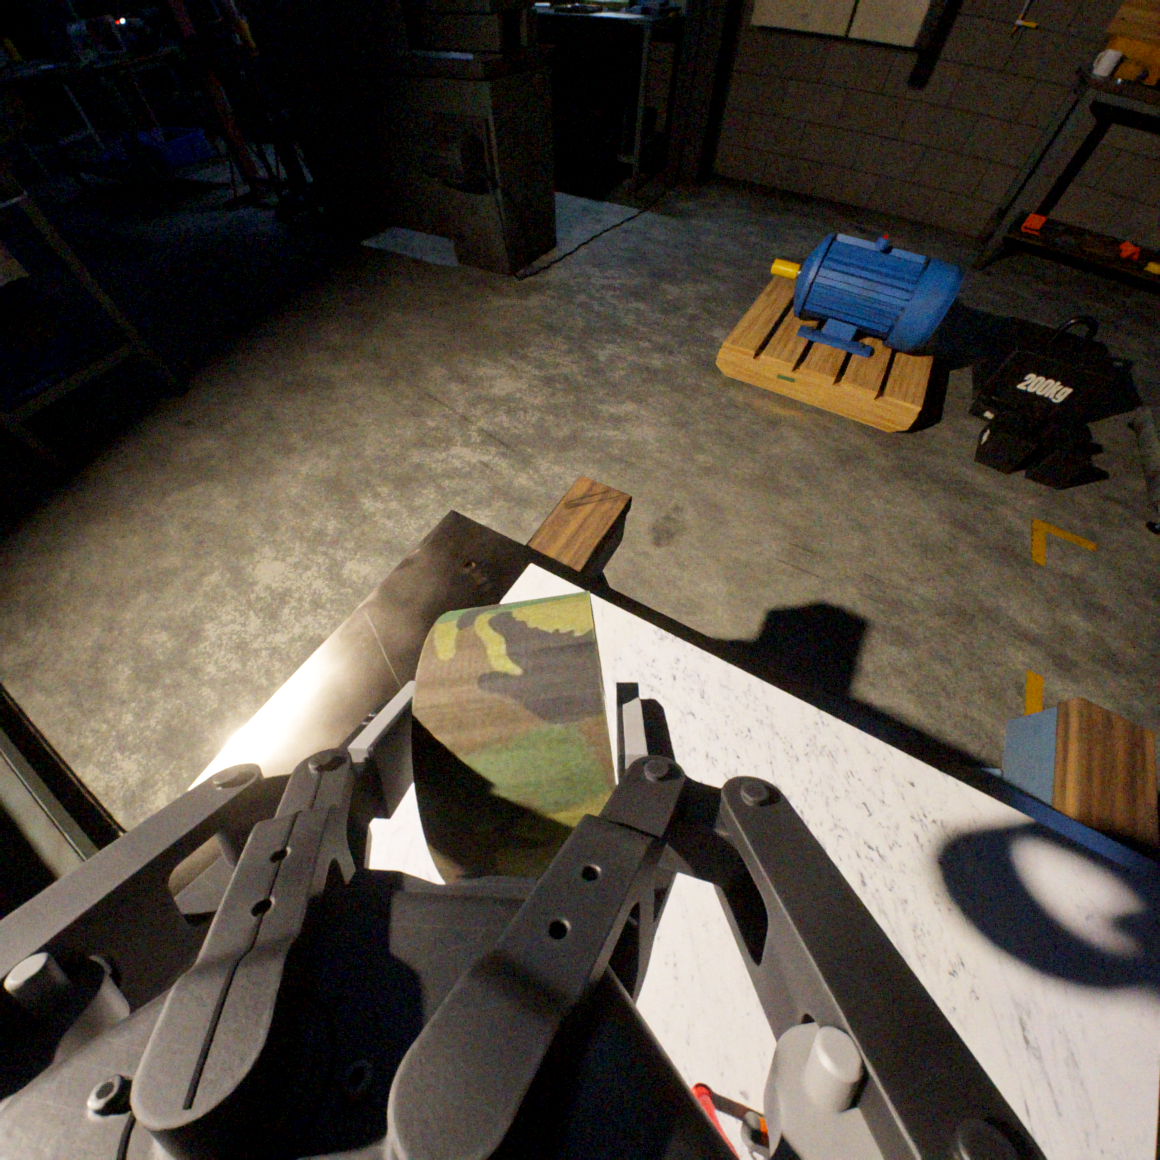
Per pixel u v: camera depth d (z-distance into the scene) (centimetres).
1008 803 40.5
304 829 6.8
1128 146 209.2
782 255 246.7
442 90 171.2
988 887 36.7
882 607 125.5
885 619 123.5
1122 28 177.6
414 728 11.2
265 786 9.0
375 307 211.5
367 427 164.1
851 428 166.4
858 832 39.1
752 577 130.4
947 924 35.4
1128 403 181.4
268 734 43.4
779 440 162.0
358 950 5.5
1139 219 227.3
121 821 94.7
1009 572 132.5
